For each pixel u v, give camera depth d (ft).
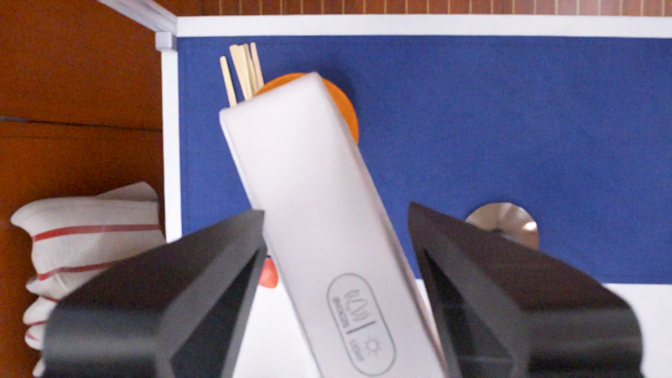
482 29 1.590
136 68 2.801
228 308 0.380
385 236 0.420
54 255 1.794
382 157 1.657
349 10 4.043
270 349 1.768
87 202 2.053
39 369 1.796
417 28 1.604
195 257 0.312
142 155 2.886
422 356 0.398
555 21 1.569
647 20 1.547
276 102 0.457
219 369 0.341
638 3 3.865
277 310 1.750
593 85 1.579
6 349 1.756
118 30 2.587
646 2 3.859
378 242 0.419
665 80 1.560
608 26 1.559
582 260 1.646
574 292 0.251
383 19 1.609
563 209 1.632
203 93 1.677
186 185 1.718
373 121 1.645
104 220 2.146
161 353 0.237
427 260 0.415
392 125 1.642
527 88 1.596
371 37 1.615
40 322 1.799
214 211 1.721
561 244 1.645
